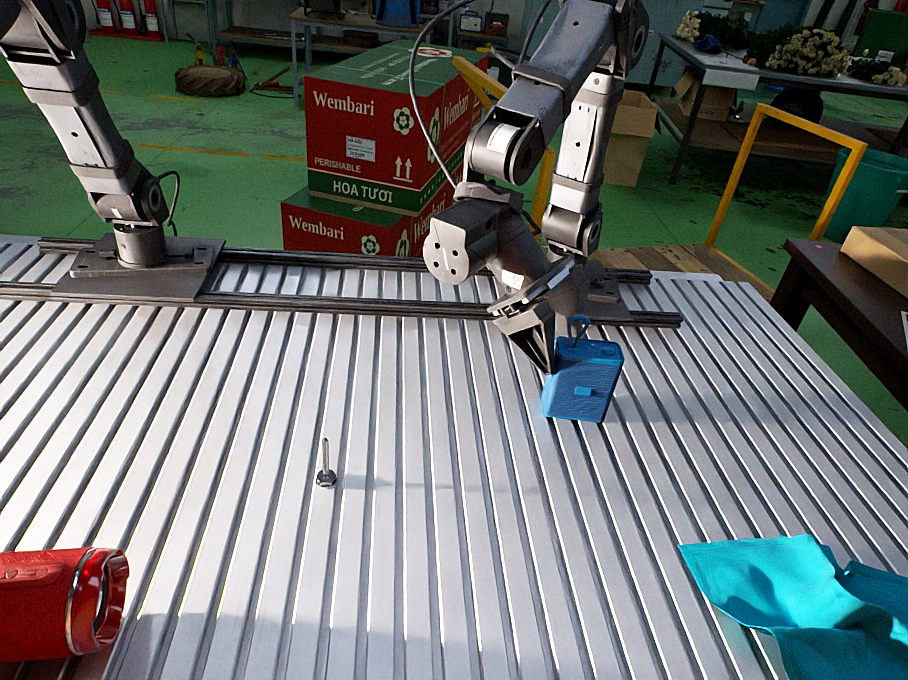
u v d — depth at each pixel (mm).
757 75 3746
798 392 850
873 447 764
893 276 1448
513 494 654
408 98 1996
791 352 931
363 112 2062
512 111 619
